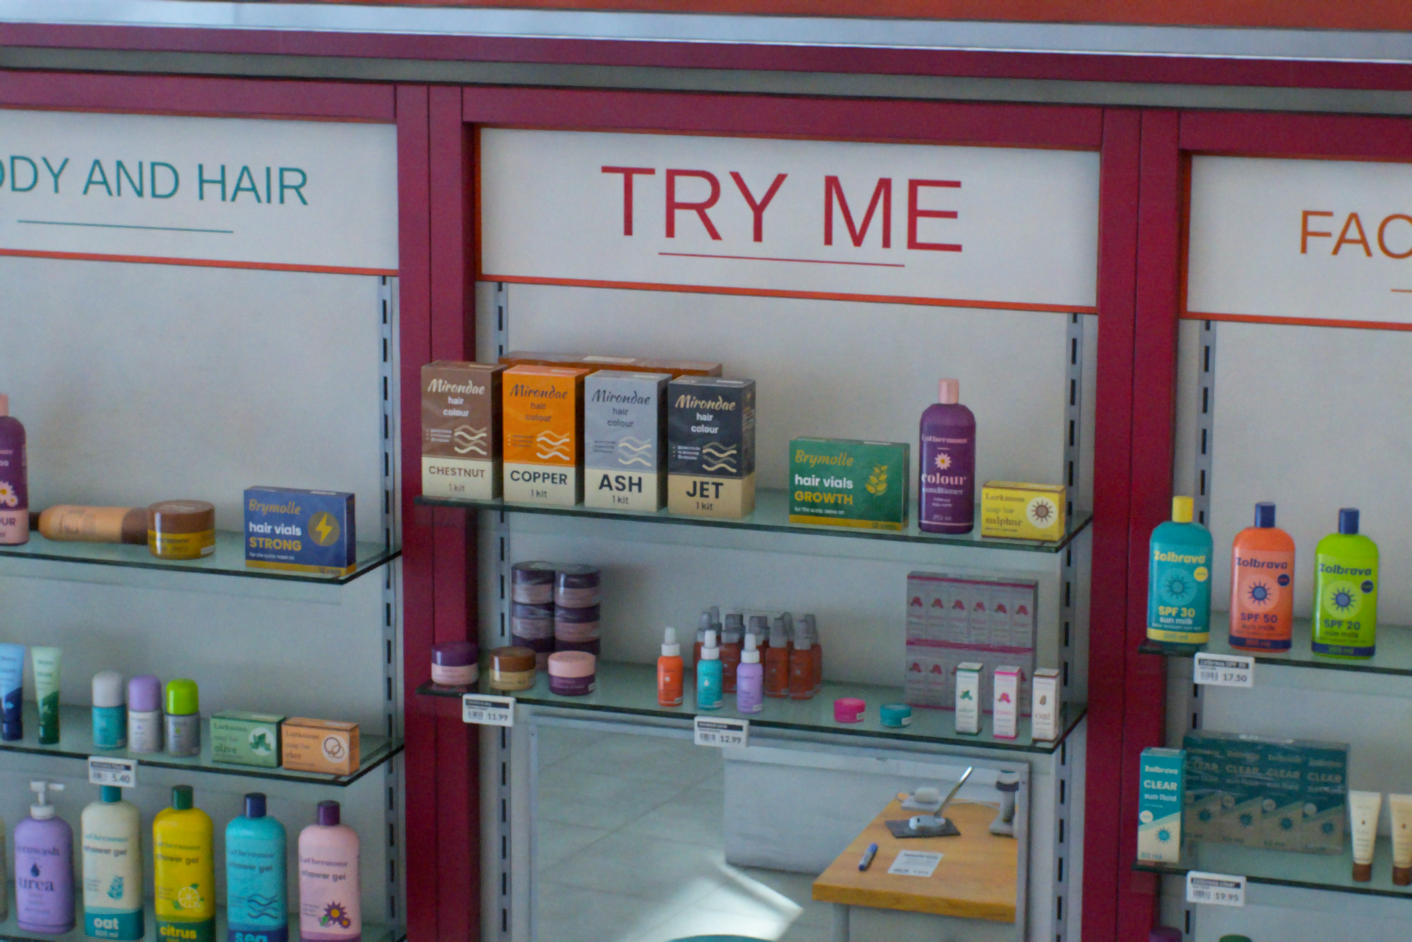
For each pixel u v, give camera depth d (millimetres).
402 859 4444
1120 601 4028
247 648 4461
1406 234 3878
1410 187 3867
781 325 4142
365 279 4309
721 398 3980
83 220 4422
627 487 4040
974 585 4026
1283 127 3864
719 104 4076
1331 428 3948
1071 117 3941
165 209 4381
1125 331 3966
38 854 4397
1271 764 3941
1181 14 3919
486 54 4172
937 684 4063
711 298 4164
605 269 4201
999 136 3972
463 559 4295
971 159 4026
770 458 4178
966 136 3985
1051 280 4022
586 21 3751
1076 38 3579
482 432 4086
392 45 4210
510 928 4410
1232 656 3809
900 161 4054
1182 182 3946
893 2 4026
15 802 4620
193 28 4293
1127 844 4080
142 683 4308
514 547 4311
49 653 4352
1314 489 3967
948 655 4052
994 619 4026
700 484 4008
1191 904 4106
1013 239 4027
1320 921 4060
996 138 3974
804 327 4133
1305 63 3854
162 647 4502
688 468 4009
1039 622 4105
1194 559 3834
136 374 4440
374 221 4289
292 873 4501
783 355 4148
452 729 4343
